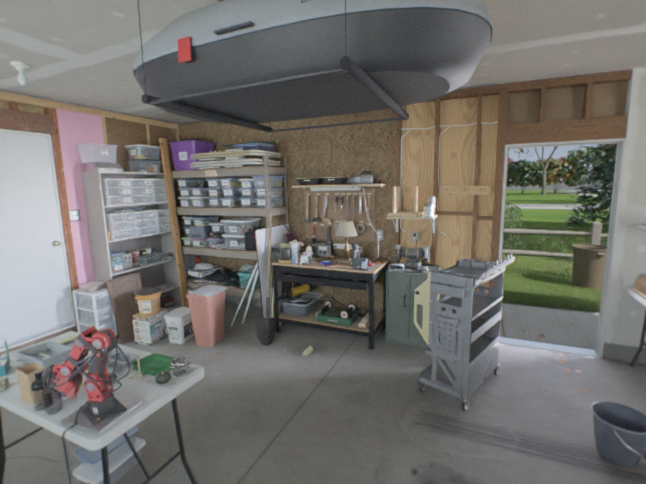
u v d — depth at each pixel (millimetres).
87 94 3376
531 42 2331
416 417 2515
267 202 4030
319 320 3842
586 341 3641
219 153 4008
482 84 3322
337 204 4171
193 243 4689
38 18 1861
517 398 2706
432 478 1982
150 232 4439
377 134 3872
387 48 1075
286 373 3153
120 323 3805
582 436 2274
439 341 2621
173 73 1363
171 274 4870
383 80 1234
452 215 3675
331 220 4192
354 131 3975
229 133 4696
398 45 1070
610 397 2679
